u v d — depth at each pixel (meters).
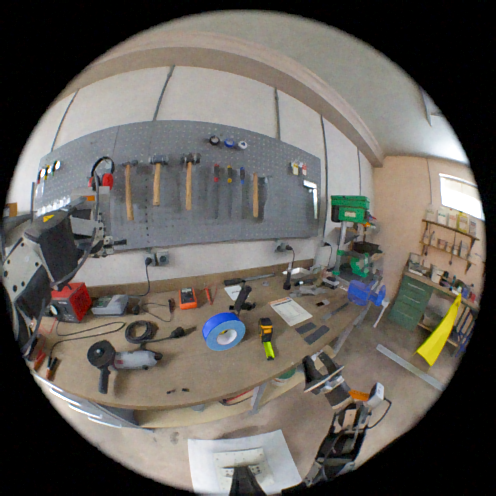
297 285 0.934
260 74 0.537
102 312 0.447
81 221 0.121
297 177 0.977
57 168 0.236
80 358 0.196
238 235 0.903
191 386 0.288
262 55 0.351
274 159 0.859
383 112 0.529
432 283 0.701
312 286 0.862
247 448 0.217
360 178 1.487
